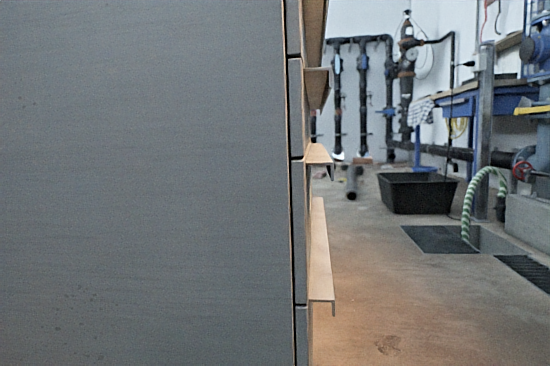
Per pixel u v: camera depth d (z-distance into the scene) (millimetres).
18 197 398
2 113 385
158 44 346
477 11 2852
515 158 1668
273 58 331
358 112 5175
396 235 1589
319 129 5299
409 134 3969
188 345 391
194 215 366
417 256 1316
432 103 2493
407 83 3871
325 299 392
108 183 377
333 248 1451
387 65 4774
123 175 373
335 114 5003
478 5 2846
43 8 359
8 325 427
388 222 1819
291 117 339
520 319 854
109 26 351
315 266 491
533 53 1463
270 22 326
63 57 364
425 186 1900
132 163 369
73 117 372
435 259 1277
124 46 352
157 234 376
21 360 433
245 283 369
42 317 417
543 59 1481
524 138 2287
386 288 1061
